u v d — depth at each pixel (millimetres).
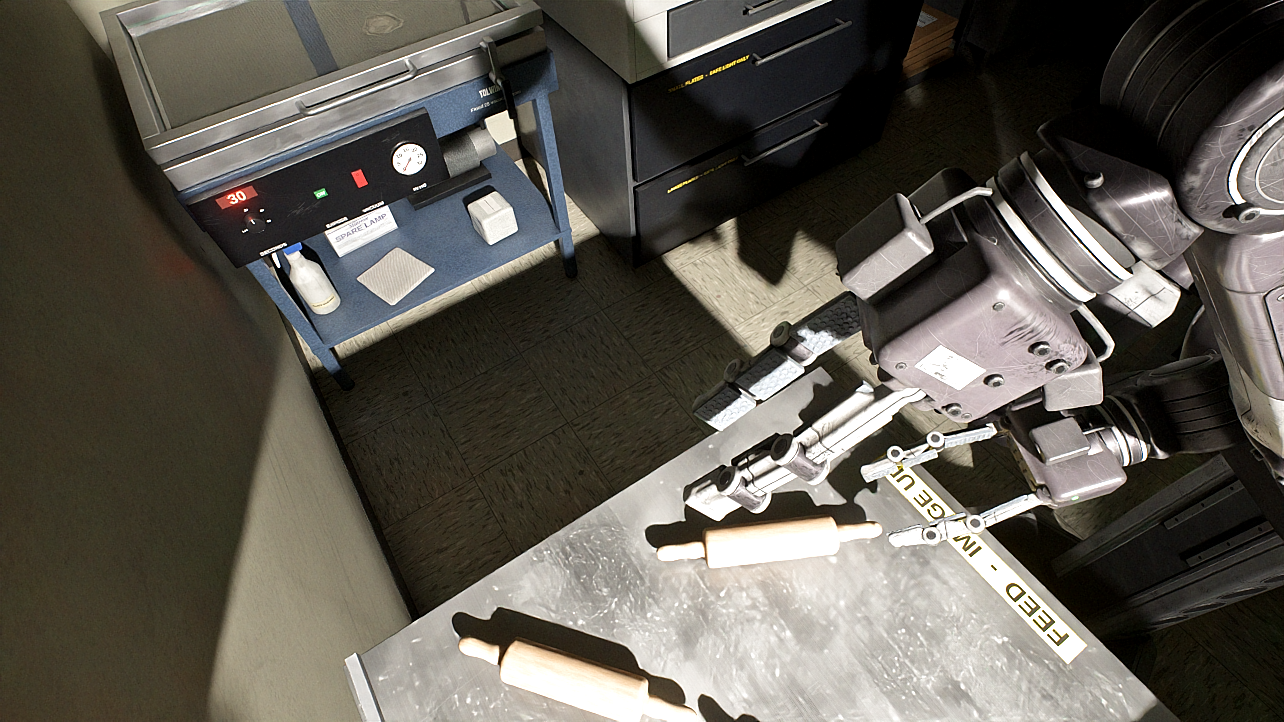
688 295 2143
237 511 856
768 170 2157
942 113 2642
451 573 1648
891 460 644
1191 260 277
